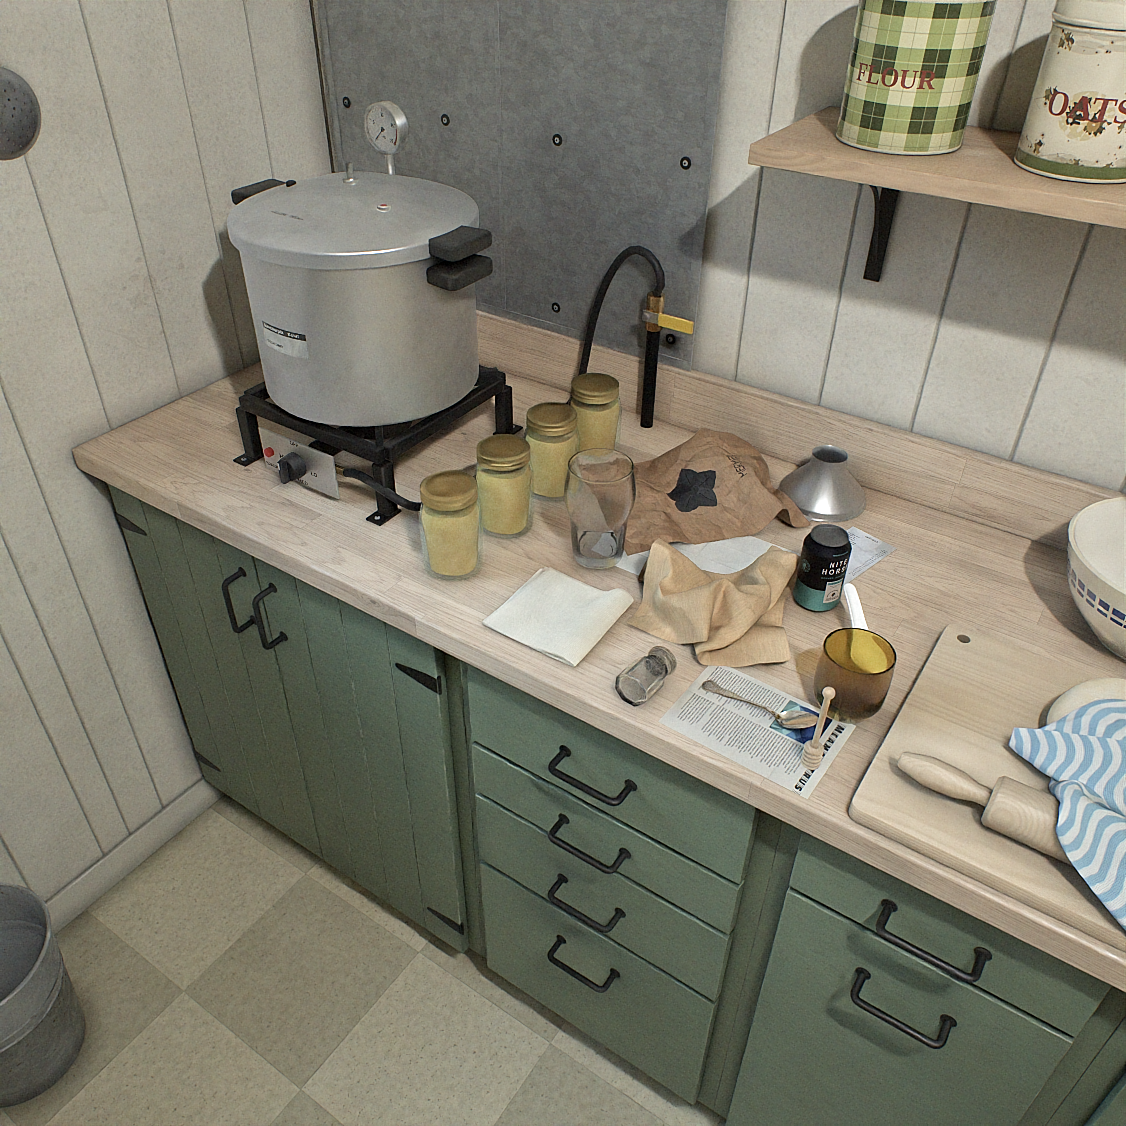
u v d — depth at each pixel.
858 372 1.375
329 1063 1.651
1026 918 0.868
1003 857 0.892
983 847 0.900
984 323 1.242
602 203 1.458
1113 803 0.904
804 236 1.320
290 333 1.263
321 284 1.204
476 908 1.617
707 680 1.105
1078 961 0.859
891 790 0.954
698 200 1.365
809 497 1.366
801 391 1.442
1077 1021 0.931
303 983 1.766
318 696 1.511
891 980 1.060
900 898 0.986
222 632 1.592
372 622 1.304
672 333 1.504
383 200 1.240
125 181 1.440
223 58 1.499
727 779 1.008
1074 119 0.920
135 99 1.406
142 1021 1.707
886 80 0.990
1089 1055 0.973
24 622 1.557
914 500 1.401
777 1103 1.336
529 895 1.443
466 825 1.488
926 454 1.355
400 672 1.329
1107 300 1.148
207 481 1.437
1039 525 1.313
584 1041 1.685
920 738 1.009
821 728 0.970
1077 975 0.901
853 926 1.051
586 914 1.374
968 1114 1.103
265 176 1.641
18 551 1.504
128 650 1.756
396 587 1.238
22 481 1.468
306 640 1.439
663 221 1.415
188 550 1.511
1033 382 1.244
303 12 1.590
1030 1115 1.072
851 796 0.972
